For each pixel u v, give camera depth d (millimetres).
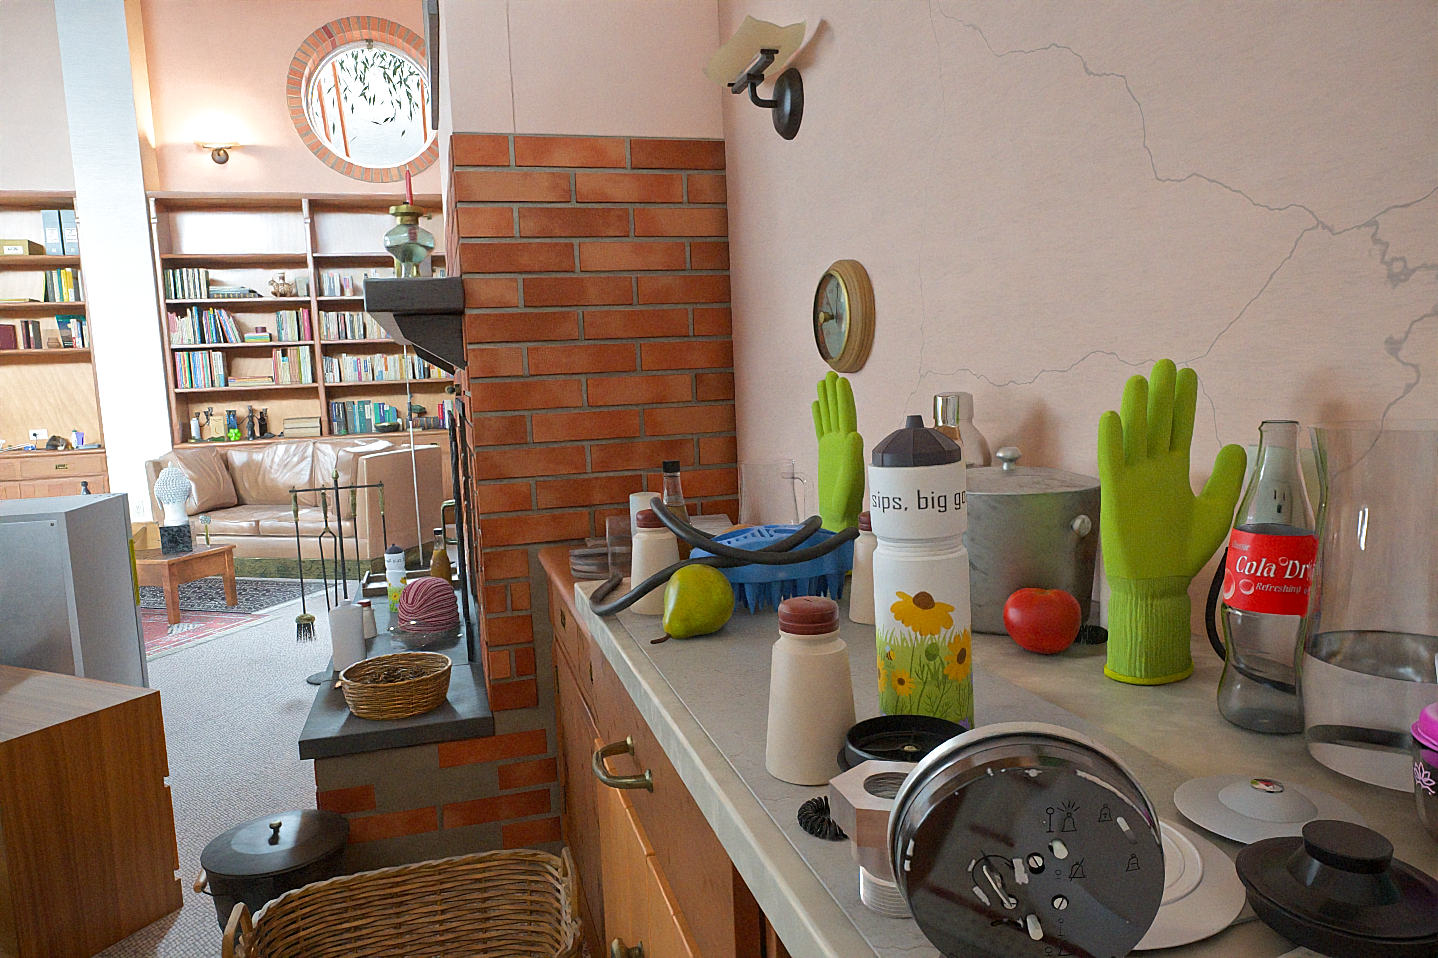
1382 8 683
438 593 2900
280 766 2948
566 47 2067
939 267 1302
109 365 7081
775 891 499
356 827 2109
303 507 6360
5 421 7318
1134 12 917
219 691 3714
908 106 1352
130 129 6969
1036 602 830
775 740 607
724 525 2050
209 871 1802
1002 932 376
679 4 2123
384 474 5777
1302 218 758
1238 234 818
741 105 2048
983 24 1161
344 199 7460
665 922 862
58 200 7066
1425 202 664
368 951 1688
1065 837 363
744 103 2028
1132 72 926
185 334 7271
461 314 2120
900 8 1354
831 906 467
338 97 9151
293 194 7341
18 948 1866
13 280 7242
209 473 6206
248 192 7254
